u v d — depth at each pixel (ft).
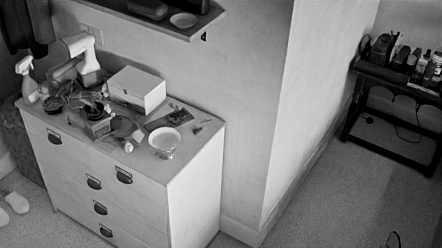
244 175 7.426
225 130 7.032
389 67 9.299
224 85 6.479
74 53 6.657
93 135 6.366
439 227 7.671
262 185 7.326
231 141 7.107
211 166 7.044
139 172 6.073
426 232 8.752
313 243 8.537
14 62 8.652
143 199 6.545
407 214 9.069
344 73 9.298
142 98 6.608
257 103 6.337
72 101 7.021
